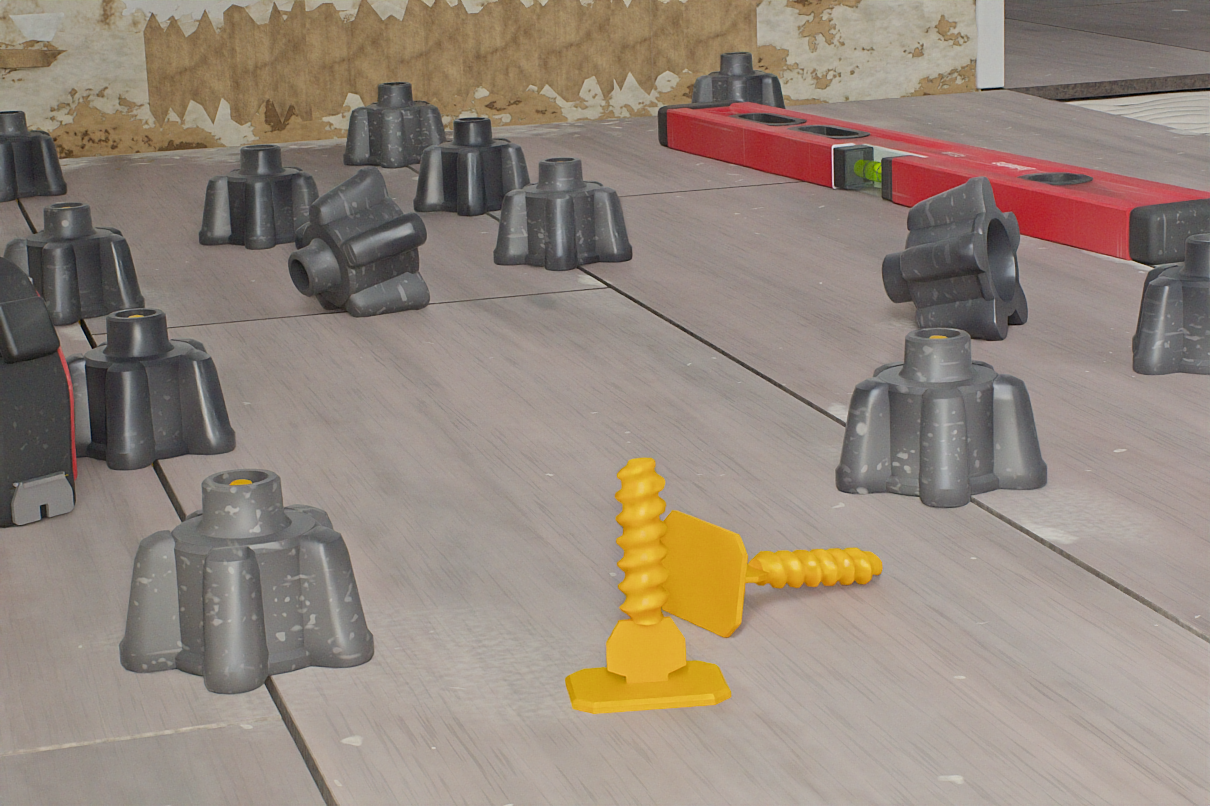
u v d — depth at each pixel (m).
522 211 1.076
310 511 0.606
